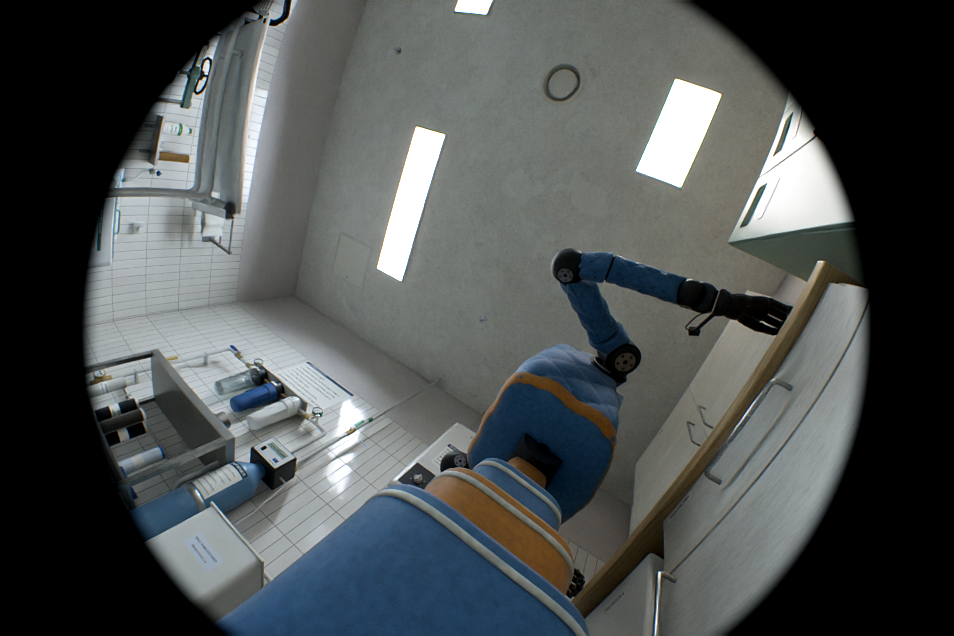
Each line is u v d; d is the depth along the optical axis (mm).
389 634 260
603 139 2159
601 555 2013
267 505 1577
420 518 378
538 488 608
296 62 2528
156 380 1713
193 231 2508
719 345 1533
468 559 354
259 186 2826
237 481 1410
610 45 2009
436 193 2763
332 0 2441
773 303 698
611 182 2193
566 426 745
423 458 1781
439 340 3020
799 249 794
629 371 981
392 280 3122
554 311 2525
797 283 1650
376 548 329
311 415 2128
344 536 342
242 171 1187
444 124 2618
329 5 2451
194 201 1269
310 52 2577
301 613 250
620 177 2163
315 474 1853
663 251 2138
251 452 1609
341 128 3062
